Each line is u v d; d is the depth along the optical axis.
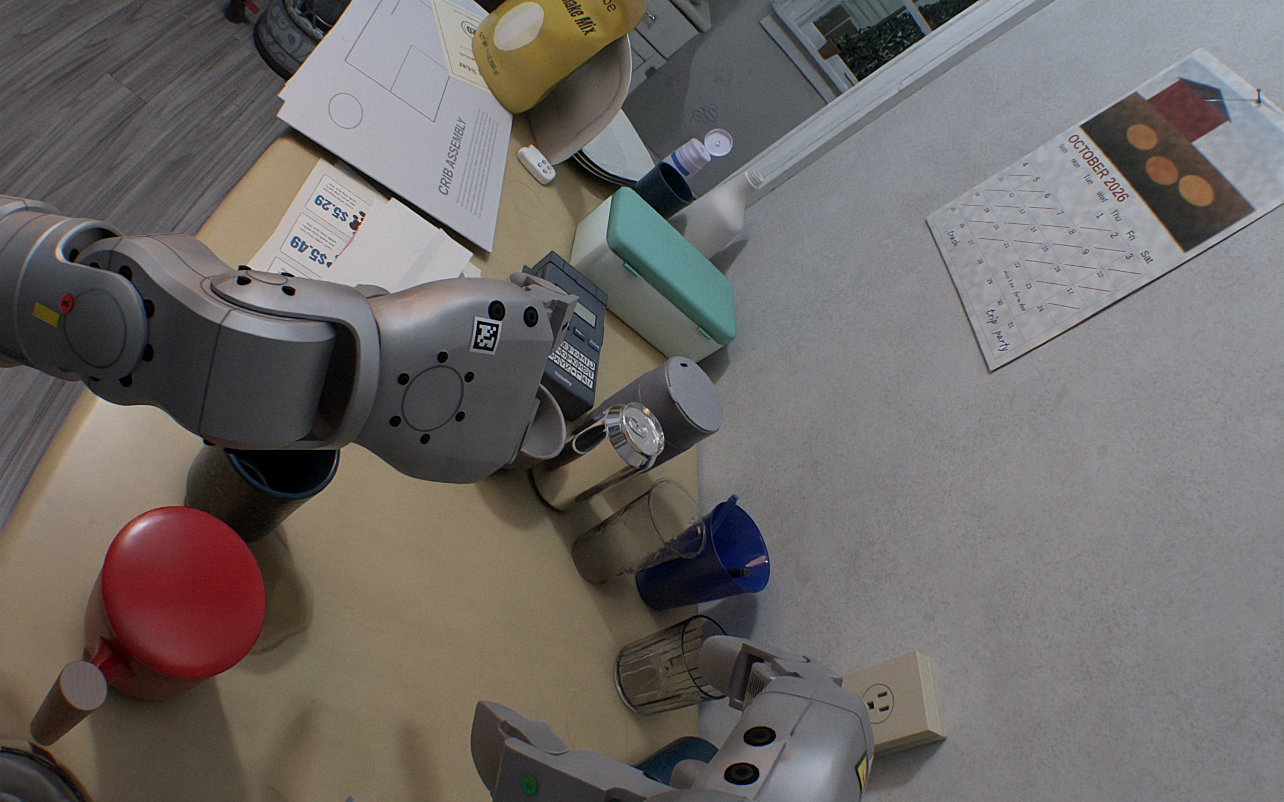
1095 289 0.638
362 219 0.675
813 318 0.944
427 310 0.256
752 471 0.873
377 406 0.248
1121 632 0.469
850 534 0.717
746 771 0.157
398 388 0.251
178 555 0.303
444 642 0.536
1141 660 0.446
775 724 0.175
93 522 0.366
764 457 0.871
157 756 0.333
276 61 1.896
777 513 0.806
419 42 0.871
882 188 0.984
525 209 0.914
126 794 0.307
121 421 0.408
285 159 0.627
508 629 0.590
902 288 0.850
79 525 0.357
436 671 0.517
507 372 0.287
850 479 0.756
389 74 0.791
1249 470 0.449
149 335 0.198
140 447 0.412
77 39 1.372
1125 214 0.650
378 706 0.466
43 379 1.077
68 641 0.322
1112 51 0.774
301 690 0.428
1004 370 0.680
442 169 0.791
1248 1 0.631
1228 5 0.653
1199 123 0.623
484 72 0.948
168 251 0.205
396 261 0.664
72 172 1.268
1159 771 0.392
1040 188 0.757
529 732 0.198
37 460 1.014
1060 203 0.724
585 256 0.903
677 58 3.093
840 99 1.165
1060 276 0.678
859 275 0.922
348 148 0.684
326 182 0.657
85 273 0.188
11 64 1.193
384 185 0.705
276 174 0.611
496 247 0.829
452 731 0.501
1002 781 0.473
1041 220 0.733
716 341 0.985
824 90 3.158
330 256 0.622
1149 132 0.671
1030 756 0.469
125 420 0.411
